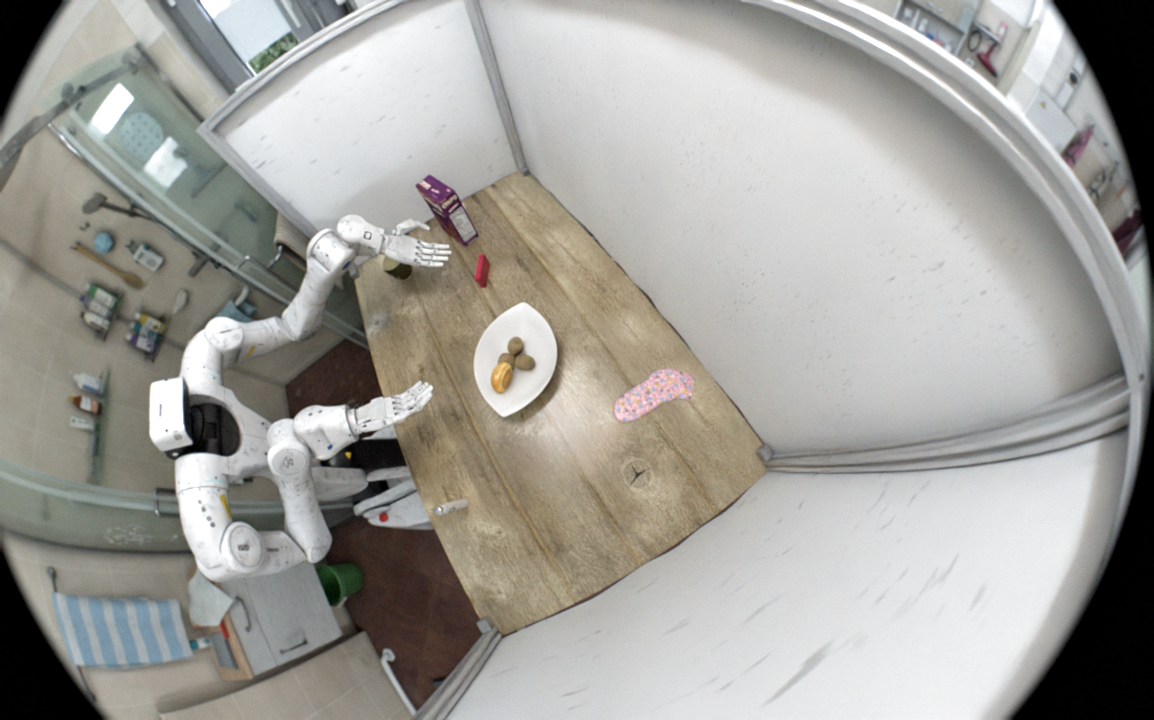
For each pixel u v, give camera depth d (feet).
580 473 2.185
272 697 1.561
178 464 0.968
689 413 2.232
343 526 4.661
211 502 1.001
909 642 0.258
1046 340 0.234
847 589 0.573
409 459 2.407
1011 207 0.257
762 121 0.841
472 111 2.762
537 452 2.294
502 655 1.435
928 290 0.583
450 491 2.256
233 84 2.176
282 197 2.277
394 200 3.103
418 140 2.717
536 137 2.760
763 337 1.502
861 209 0.690
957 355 0.536
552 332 2.446
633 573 1.806
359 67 1.854
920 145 0.422
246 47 1.978
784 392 1.553
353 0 1.570
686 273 1.902
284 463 1.434
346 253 2.012
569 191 2.894
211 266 3.325
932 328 0.606
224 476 1.175
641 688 0.703
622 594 1.590
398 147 2.650
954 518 0.413
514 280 2.968
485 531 2.097
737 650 0.654
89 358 1.668
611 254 2.876
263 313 4.581
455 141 2.940
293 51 1.386
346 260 2.036
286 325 2.341
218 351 1.526
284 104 1.712
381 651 3.601
